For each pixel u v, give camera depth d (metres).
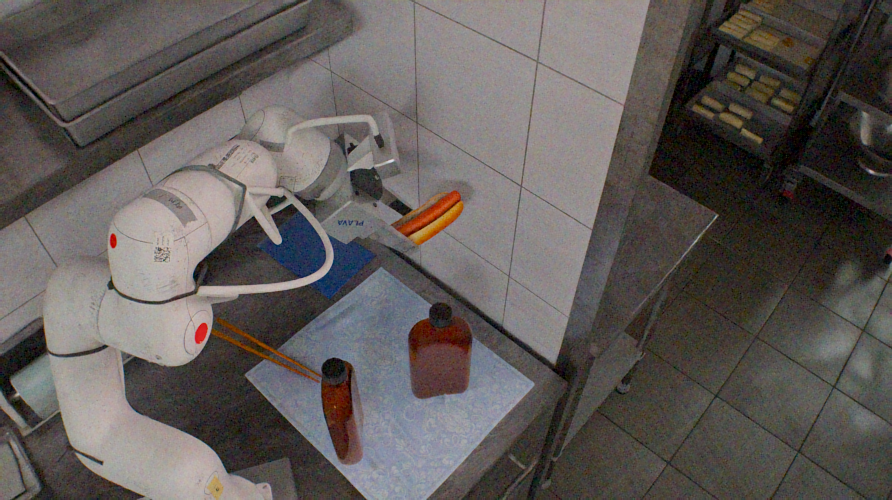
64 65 0.728
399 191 1.140
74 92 0.629
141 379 1.052
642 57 0.645
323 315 1.145
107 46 0.753
